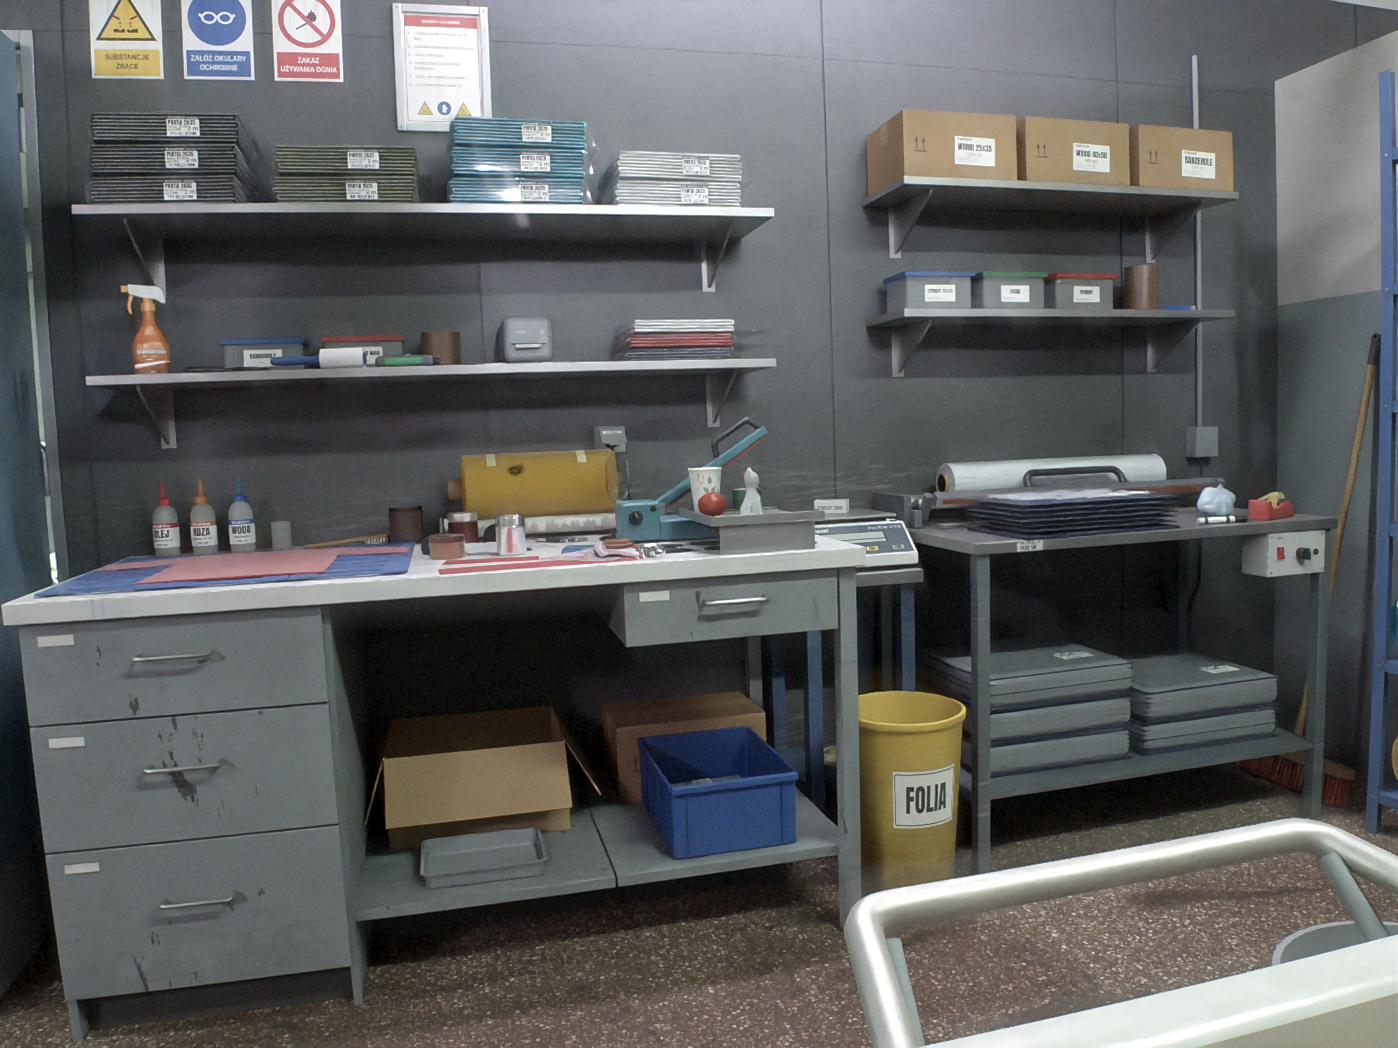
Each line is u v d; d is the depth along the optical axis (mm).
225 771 1888
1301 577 3282
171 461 2522
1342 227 3033
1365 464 3013
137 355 2351
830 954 2153
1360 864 763
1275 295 3304
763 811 2253
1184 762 2627
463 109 2624
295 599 1872
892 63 2908
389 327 2627
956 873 2520
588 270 2742
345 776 2009
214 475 2550
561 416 2756
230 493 2563
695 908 2392
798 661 2983
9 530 2228
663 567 2041
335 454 2620
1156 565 3267
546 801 2301
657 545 2071
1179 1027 546
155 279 2444
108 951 1859
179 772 1868
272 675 1896
